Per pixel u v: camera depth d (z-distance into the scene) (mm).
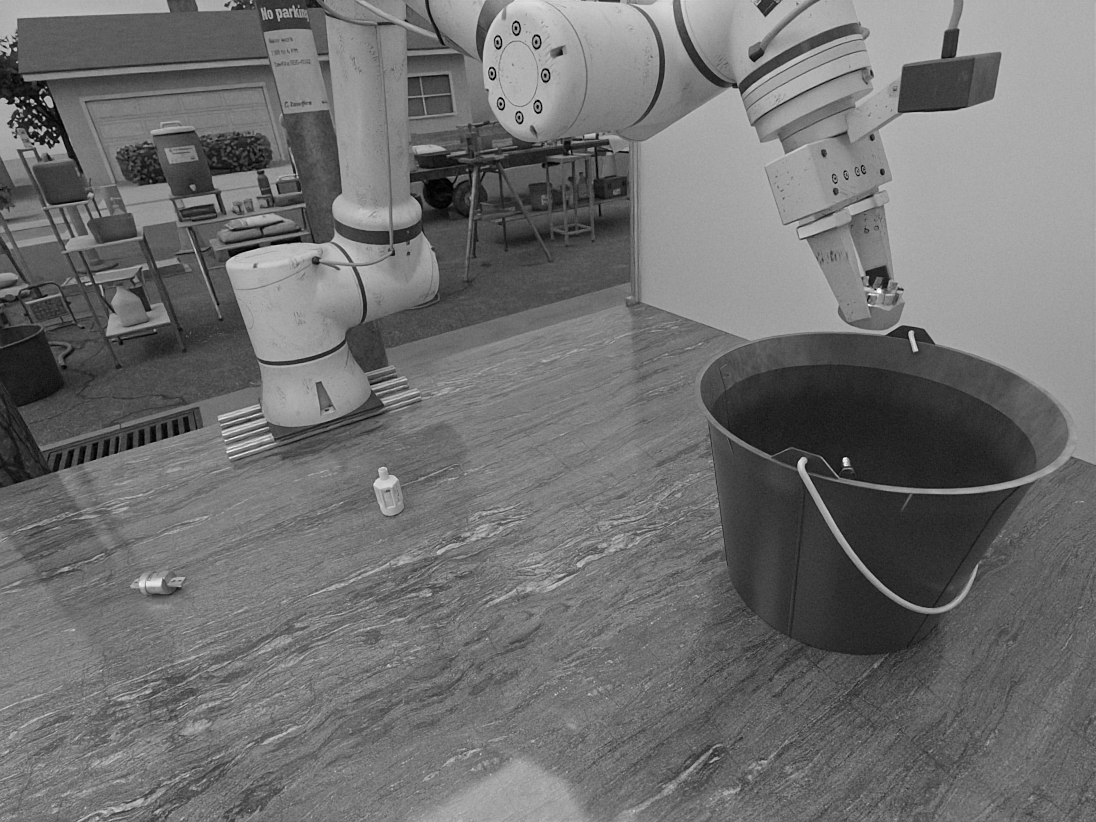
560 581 702
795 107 465
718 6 470
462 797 491
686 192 1311
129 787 516
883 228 529
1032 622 596
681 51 506
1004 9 738
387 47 862
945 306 921
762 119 492
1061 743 487
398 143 961
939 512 446
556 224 6524
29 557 816
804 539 513
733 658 590
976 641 582
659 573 701
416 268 1111
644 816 467
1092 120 701
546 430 1018
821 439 733
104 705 594
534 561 735
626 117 511
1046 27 709
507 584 704
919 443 669
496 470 921
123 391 3322
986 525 468
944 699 532
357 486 911
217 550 800
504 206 5620
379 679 600
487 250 5670
